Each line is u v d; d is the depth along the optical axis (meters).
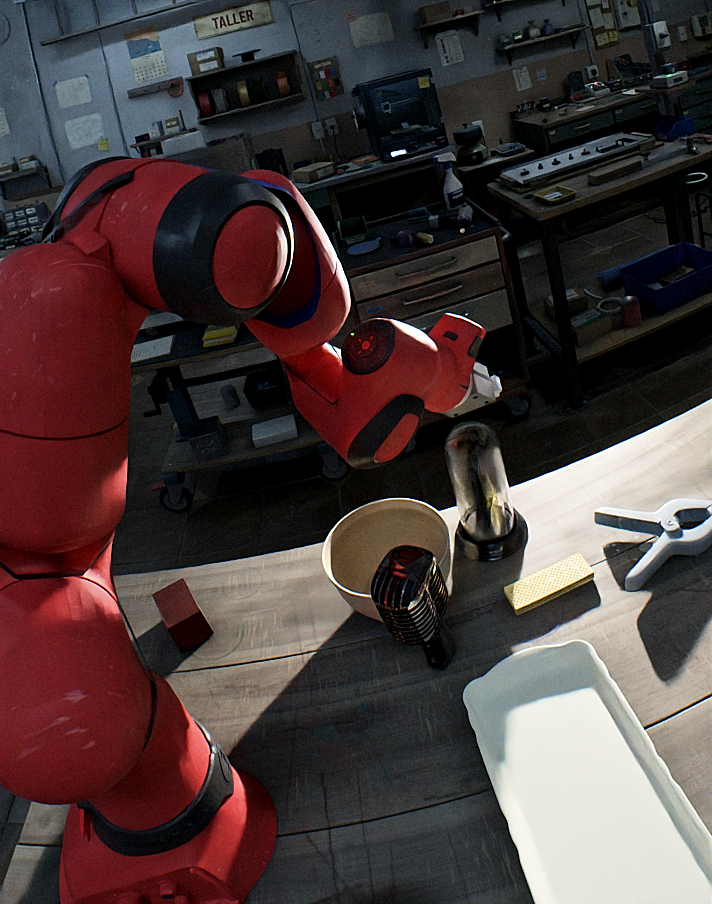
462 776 0.324
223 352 1.670
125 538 1.588
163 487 1.696
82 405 0.285
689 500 0.556
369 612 0.498
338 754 0.367
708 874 0.180
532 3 4.053
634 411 1.700
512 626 0.486
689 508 0.545
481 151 3.610
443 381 0.624
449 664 0.455
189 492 1.726
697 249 2.109
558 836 0.246
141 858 0.223
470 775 0.323
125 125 3.766
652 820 0.235
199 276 0.315
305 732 0.397
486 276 1.820
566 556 0.566
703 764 0.268
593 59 4.104
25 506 0.255
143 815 0.232
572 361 1.809
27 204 3.642
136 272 0.339
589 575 0.516
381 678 0.453
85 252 0.335
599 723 0.337
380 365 0.565
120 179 0.373
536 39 3.849
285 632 0.539
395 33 3.951
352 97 3.923
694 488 0.599
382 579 0.434
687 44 4.193
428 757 0.350
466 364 0.660
